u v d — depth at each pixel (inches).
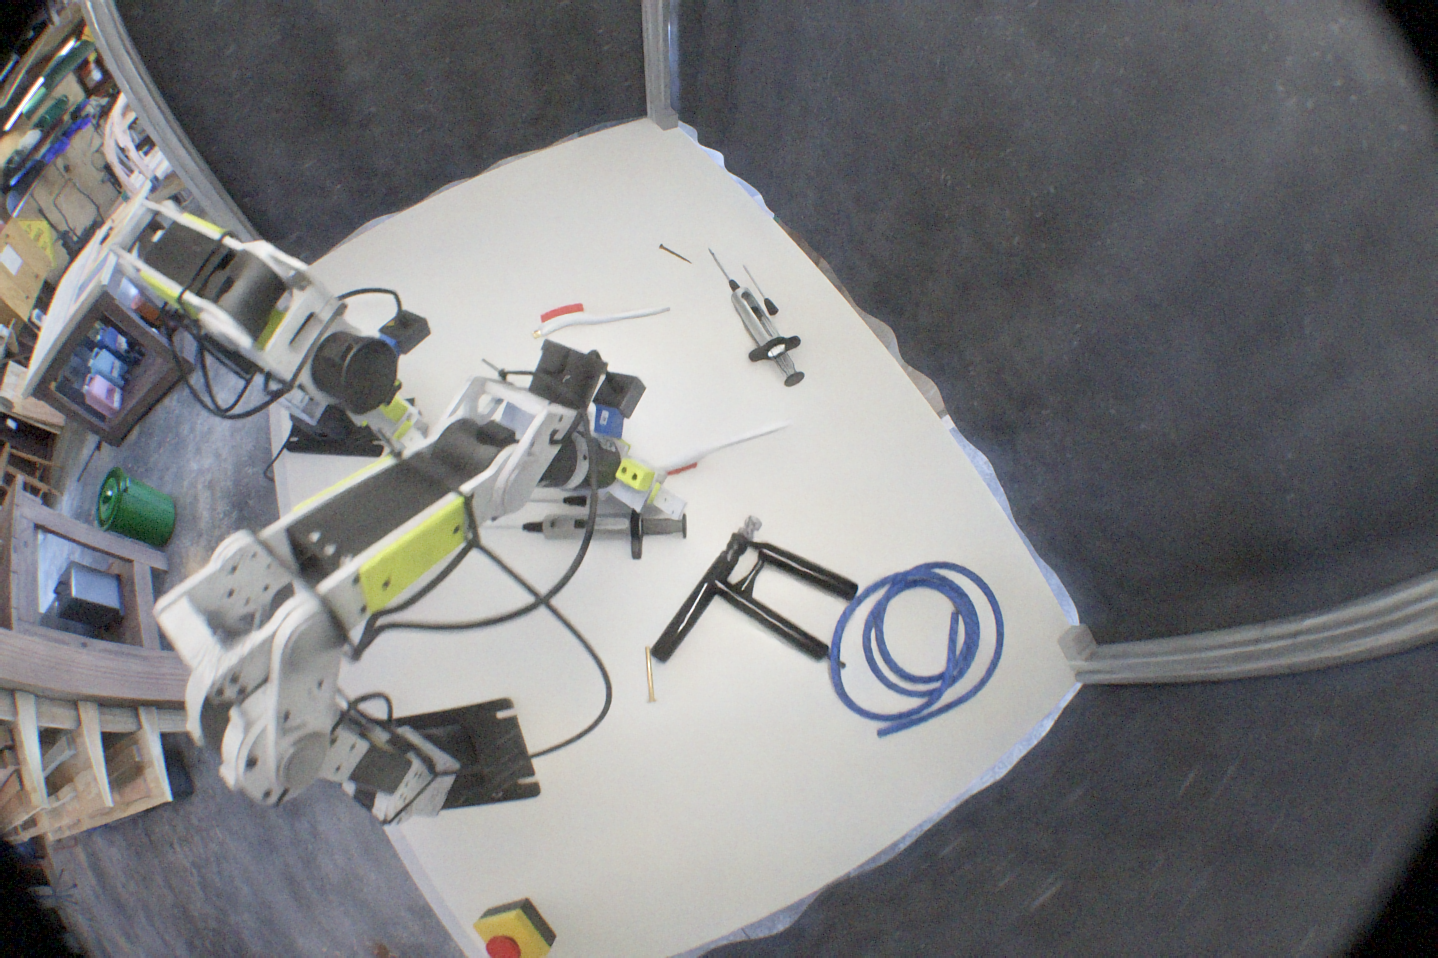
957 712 20.20
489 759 18.31
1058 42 9.77
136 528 42.51
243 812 36.53
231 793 37.27
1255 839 4.54
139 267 7.93
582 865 16.98
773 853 17.62
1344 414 6.05
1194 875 5.40
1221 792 7.32
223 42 11.20
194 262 8.97
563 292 28.24
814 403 26.00
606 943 15.29
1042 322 17.46
